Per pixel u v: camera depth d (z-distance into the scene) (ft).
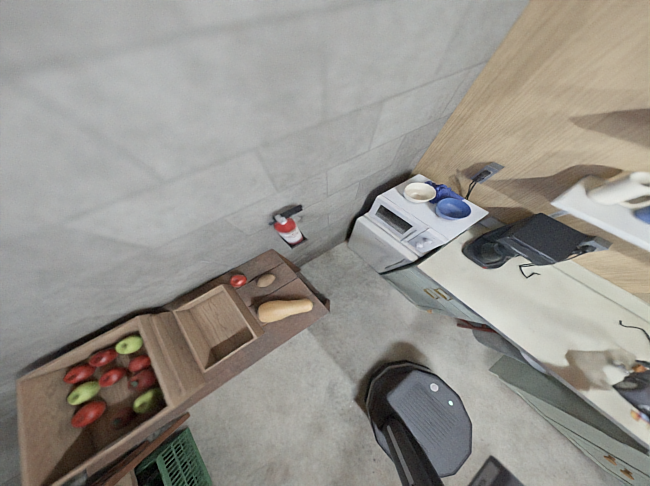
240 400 4.449
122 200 1.157
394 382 3.936
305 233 3.571
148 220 1.384
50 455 1.777
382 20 1.103
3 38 0.560
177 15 0.695
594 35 1.527
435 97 2.093
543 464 3.811
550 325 2.673
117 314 2.280
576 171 2.158
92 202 1.073
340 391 4.483
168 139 1.016
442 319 5.213
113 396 2.229
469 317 3.174
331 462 3.904
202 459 3.970
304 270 6.047
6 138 0.718
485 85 2.208
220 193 1.547
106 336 2.190
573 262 2.853
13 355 1.848
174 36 0.733
